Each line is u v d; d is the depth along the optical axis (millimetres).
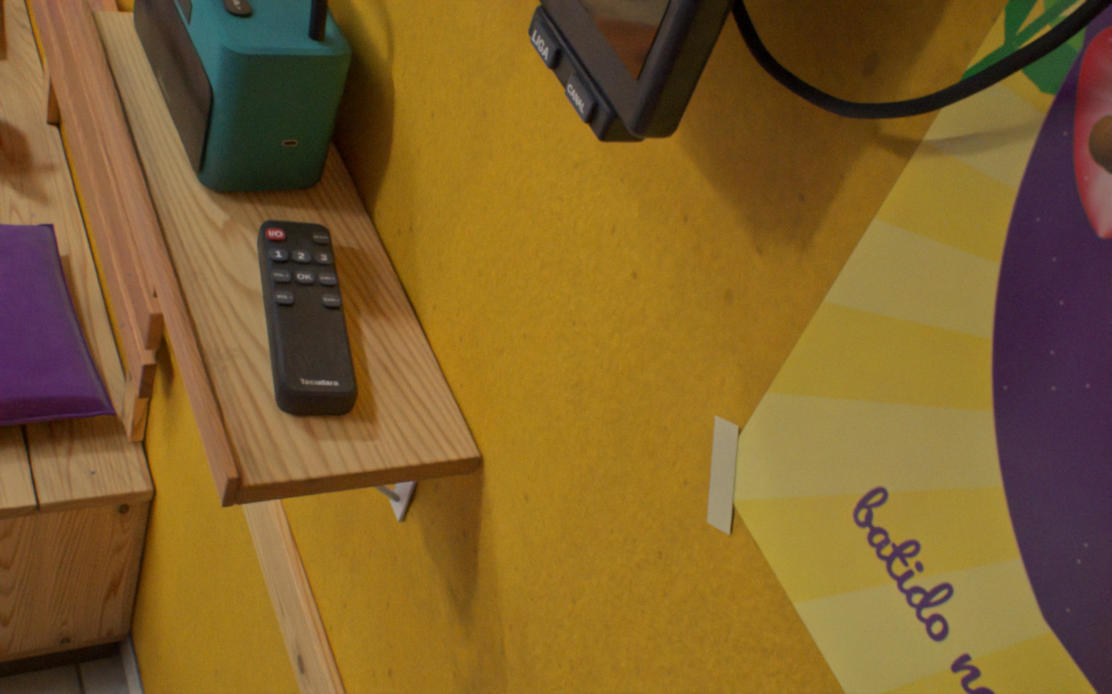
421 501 931
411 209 909
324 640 1130
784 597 577
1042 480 446
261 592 1311
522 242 769
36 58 2275
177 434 1584
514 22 758
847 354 528
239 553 1373
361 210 973
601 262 692
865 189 514
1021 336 450
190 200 923
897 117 462
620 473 691
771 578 584
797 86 508
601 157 685
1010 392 456
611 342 689
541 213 746
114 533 1750
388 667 1013
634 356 670
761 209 571
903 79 492
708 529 624
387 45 925
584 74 534
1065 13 425
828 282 537
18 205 2001
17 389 1654
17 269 1778
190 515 1555
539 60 735
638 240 659
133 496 1694
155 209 905
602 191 686
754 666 600
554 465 754
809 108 539
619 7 503
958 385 477
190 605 1589
